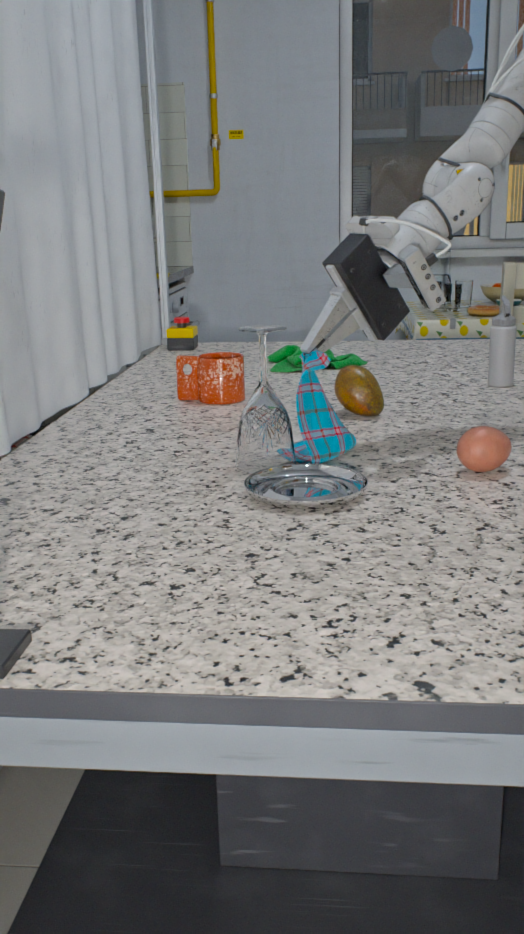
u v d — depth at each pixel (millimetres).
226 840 1185
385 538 889
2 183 1242
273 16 3290
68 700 622
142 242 2128
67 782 1759
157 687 619
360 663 645
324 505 970
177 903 1136
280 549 867
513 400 1504
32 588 791
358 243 1140
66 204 1536
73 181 1596
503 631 687
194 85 3385
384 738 616
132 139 2036
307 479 1075
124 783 1379
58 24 1503
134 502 1022
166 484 1087
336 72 3326
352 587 775
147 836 1260
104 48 1777
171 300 3238
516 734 594
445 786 1126
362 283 1159
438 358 1946
